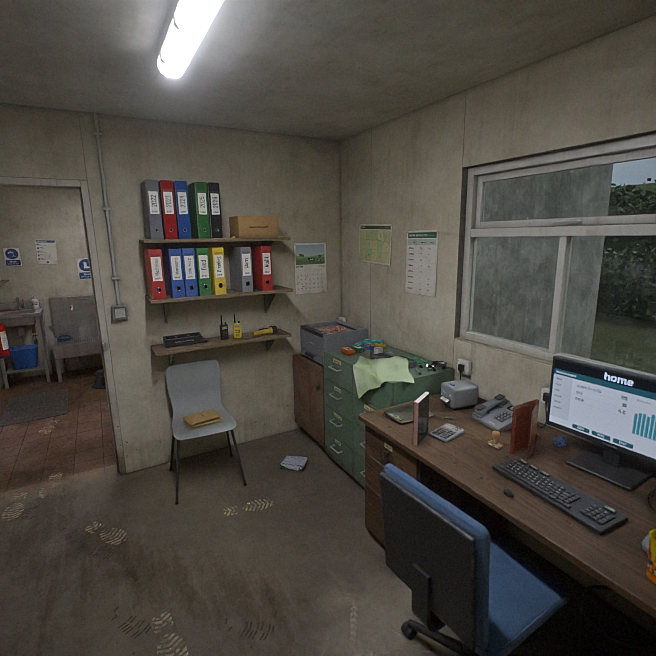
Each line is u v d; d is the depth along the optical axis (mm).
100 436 3616
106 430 3728
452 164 2406
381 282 3142
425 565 1320
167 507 2645
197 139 2876
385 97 2355
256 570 2133
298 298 3479
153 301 2640
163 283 2658
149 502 2698
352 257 3453
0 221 4828
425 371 2540
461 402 2245
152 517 2552
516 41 1690
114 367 2872
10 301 5008
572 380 1731
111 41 1634
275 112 2606
